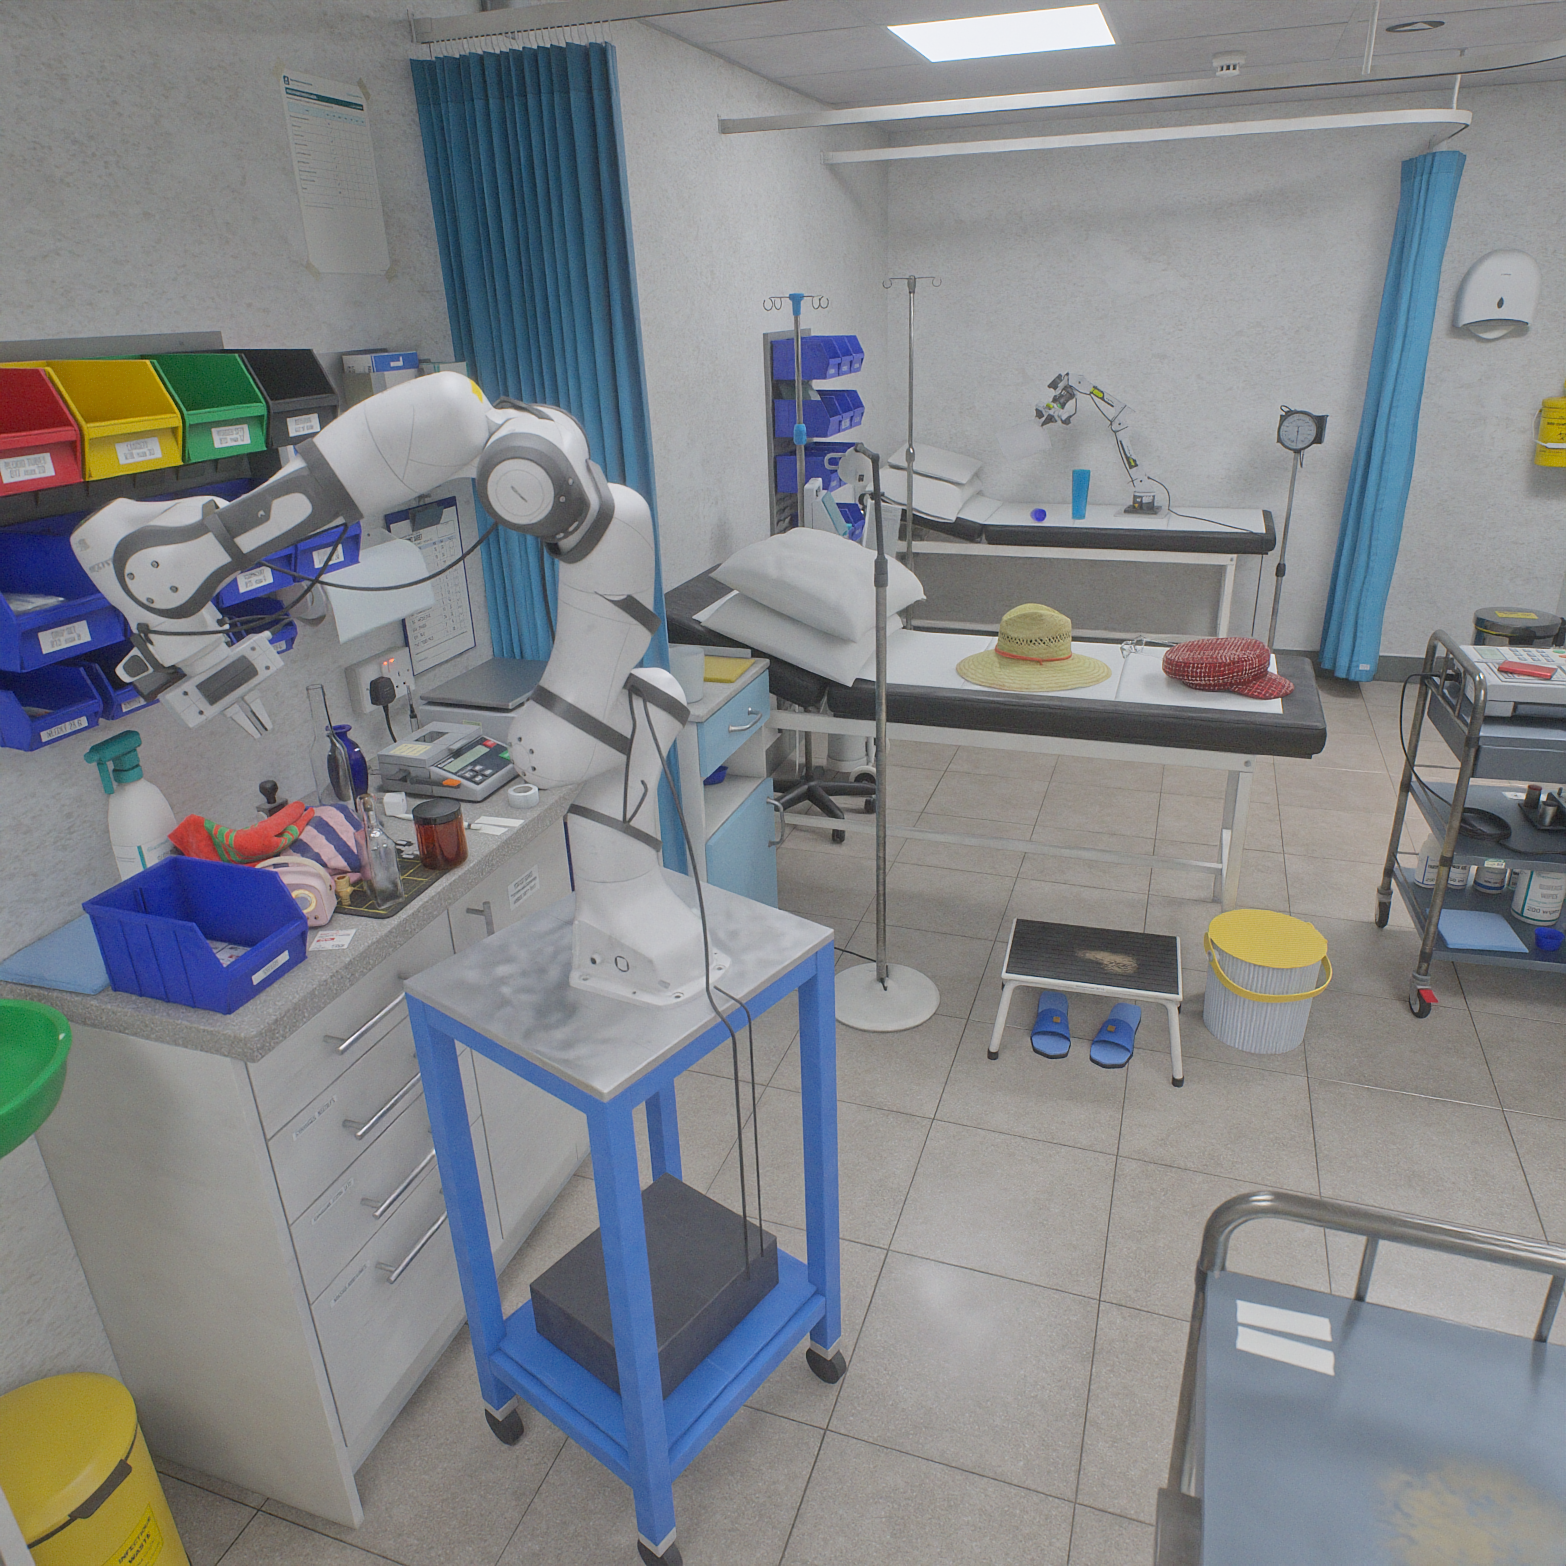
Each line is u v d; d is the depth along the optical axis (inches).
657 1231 71.54
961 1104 100.99
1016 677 113.32
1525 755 99.89
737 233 140.29
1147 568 209.45
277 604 67.08
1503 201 172.31
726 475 144.67
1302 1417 38.01
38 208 57.69
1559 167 168.66
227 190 68.44
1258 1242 85.47
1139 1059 106.10
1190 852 144.41
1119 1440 71.14
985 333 203.40
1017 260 197.25
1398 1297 80.47
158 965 55.16
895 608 122.13
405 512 86.16
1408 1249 84.41
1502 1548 33.91
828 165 169.21
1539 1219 86.76
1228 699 108.30
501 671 91.78
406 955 66.27
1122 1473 69.15
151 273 64.15
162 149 64.02
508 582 94.64
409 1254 66.96
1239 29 124.96
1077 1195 90.44
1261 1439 37.33
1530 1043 106.53
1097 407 191.18
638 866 57.23
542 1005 56.88
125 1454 57.27
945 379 208.61
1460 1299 80.16
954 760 175.16
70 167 59.06
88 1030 57.13
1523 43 137.33
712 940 62.15
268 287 72.12
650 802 56.97
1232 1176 91.86
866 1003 113.63
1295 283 185.07
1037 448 192.53
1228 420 195.83
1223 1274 43.59
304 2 72.55
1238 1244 85.35
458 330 87.86
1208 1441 37.32
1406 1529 34.50
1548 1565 33.42
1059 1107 100.23
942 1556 64.94
